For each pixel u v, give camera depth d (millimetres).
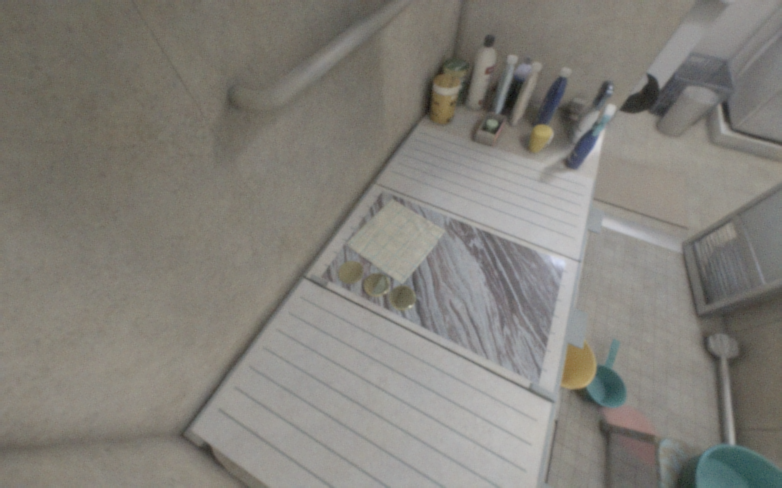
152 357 463
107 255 348
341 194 825
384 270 784
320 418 604
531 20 1043
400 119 1000
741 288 1211
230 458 567
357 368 657
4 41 225
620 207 1649
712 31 2000
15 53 232
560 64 1105
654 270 1438
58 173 282
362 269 781
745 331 1195
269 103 403
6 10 221
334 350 677
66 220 301
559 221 888
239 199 497
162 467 461
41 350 325
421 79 1030
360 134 788
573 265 806
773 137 1829
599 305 1337
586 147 950
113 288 369
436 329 705
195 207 428
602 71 1063
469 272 789
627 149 1922
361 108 740
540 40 1076
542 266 802
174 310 466
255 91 401
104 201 324
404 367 659
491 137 1051
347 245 828
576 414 1102
